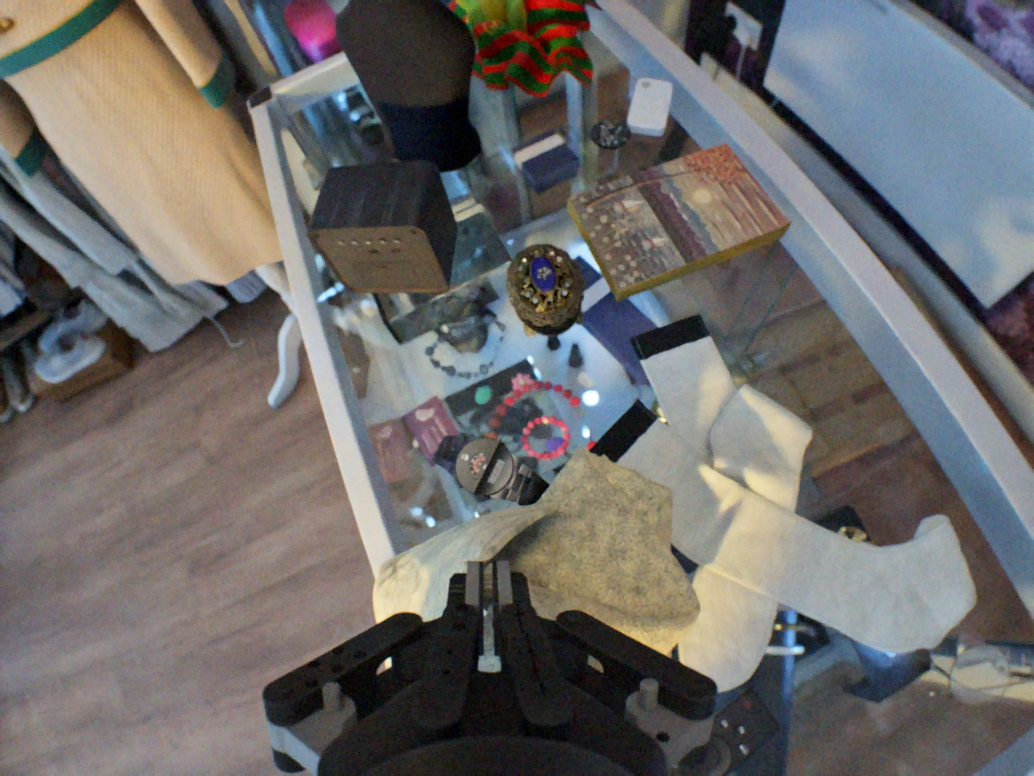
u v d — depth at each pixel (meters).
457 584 0.203
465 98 0.486
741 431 0.387
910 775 0.864
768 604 0.337
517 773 0.079
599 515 0.352
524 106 1.806
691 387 0.413
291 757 0.124
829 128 1.255
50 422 1.589
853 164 1.238
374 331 1.418
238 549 1.318
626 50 0.636
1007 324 1.070
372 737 0.116
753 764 0.398
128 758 1.106
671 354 0.427
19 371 1.630
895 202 1.165
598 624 0.165
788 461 0.371
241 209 0.875
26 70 0.571
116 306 1.345
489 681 0.139
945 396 0.375
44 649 1.256
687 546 0.360
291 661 1.179
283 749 0.124
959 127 0.905
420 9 0.405
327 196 0.423
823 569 0.340
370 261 0.448
